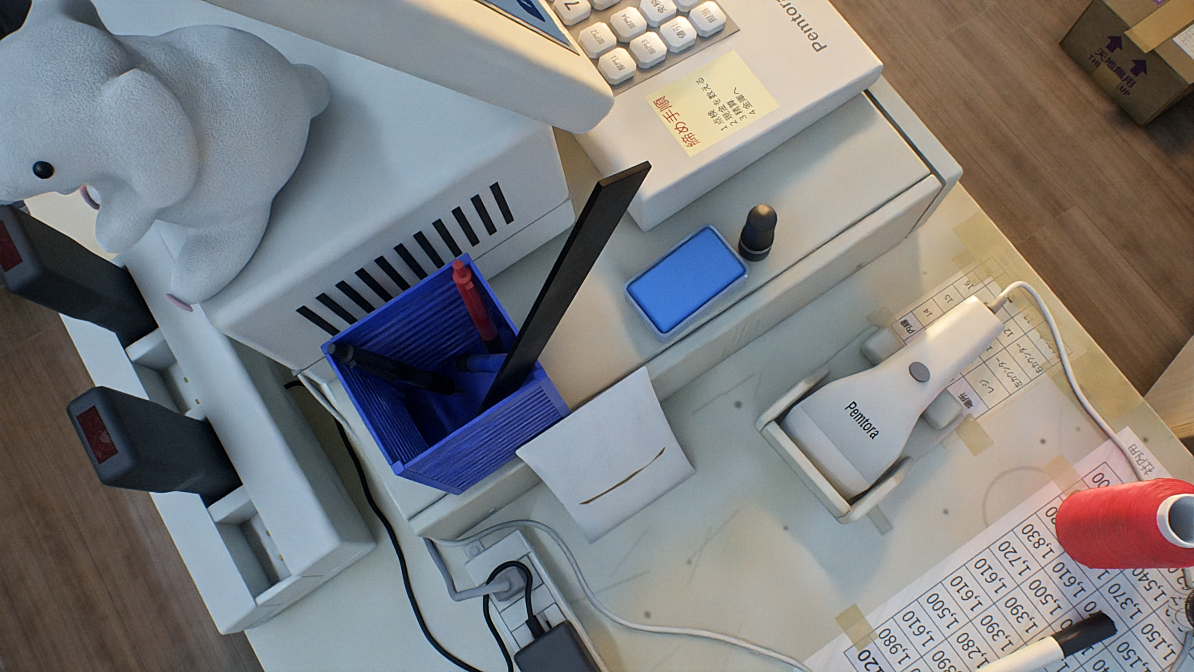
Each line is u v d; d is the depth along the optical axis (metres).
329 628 0.659
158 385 0.670
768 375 0.678
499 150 0.454
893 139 0.598
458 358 0.555
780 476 0.659
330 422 0.697
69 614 1.604
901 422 0.602
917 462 0.653
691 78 0.571
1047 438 0.650
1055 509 0.637
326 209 0.450
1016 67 1.707
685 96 0.566
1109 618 0.602
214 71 0.377
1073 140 1.662
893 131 0.600
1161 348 1.558
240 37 0.392
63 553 1.632
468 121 0.455
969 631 0.622
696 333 0.578
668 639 0.638
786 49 0.583
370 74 0.466
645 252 0.594
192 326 0.633
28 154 0.330
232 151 0.387
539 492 0.671
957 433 0.655
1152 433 0.644
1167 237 1.604
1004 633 0.620
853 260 0.630
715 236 0.570
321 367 0.552
